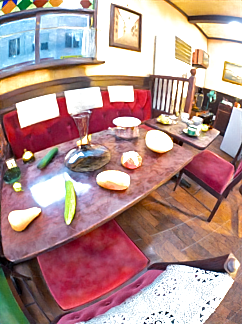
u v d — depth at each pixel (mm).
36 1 336
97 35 892
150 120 1144
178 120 1200
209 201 1090
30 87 793
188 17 1270
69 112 1047
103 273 357
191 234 827
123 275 362
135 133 779
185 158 637
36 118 875
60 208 376
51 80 887
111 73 1230
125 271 374
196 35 1677
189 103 1251
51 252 400
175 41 1173
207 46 2088
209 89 2664
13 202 358
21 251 219
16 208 340
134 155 559
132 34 1067
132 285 251
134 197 433
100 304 186
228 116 2247
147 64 1442
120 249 453
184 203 1102
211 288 85
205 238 772
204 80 2675
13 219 248
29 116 829
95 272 358
